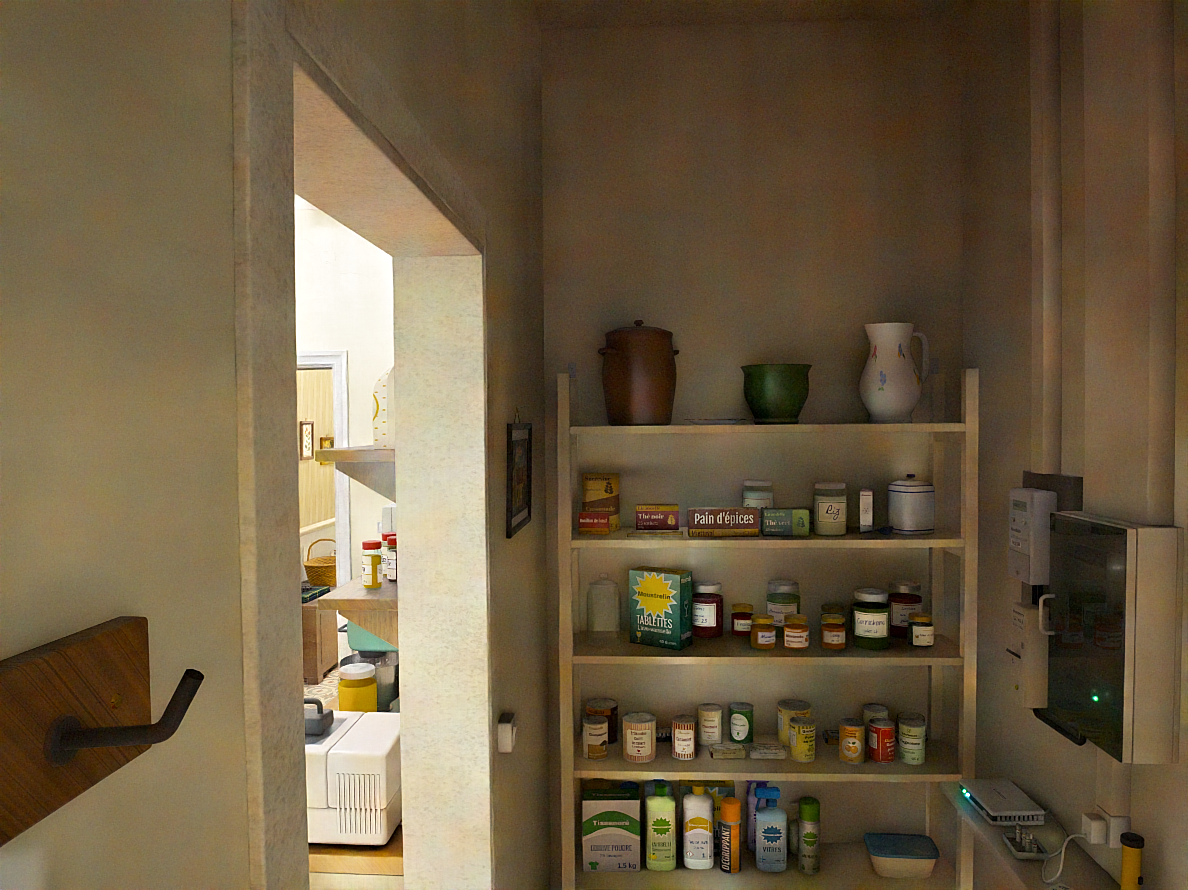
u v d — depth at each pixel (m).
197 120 0.585
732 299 2.608
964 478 2.295
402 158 1.051
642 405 2.377
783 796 2.643
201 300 0.591
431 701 1.607
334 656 6.126
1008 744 2.253
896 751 2.482
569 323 2.641
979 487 2.452
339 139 0.922
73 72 0.454
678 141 2.604
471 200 1.467
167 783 0.541
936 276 2.568
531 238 2.363
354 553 4.445
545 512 2.652
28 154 0.420
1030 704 1.971
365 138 0.920
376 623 1.773
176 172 0.558
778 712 2.564
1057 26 1.932
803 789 2.639
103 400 0.481
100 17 0.477
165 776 0.539
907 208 2.568
